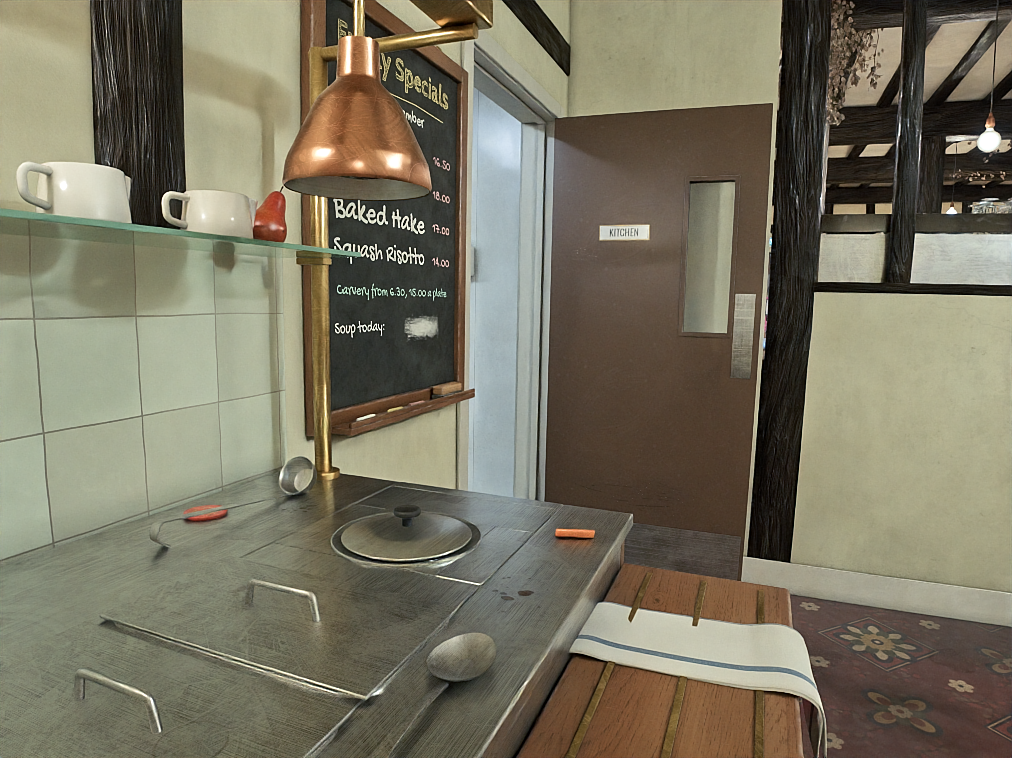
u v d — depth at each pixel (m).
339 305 1.374
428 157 1.686
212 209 0.854
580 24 2.776
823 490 2.636
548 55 2.554
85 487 0.865
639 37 2.693
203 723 0.471
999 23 3.595
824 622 2.476
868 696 1.988
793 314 2.596
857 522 2.601
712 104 2.620
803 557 2.695
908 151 2.437
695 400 2.581
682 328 2.563
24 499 0.787
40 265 0.788
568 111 2.842
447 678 0.536
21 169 0.633
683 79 2.649
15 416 0.772
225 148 1.068
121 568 0.757
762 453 2.710
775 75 2.519
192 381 1.028
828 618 2.508
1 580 0.710
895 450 2.519
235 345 1.110
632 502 2.722
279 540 0.865
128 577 0.734
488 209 3.036
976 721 1.850
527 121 2.719
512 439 3.129
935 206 5.273
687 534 2.654
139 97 0.896
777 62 2.511
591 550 0.856
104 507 0.894
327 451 1.168
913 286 2.422
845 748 1.745
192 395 1.030
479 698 0.528
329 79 1.285
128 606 0.648
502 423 3.138
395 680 0.551
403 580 0.752
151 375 0.955
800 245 2.556
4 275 0.748
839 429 2.587
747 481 2.546
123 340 0.907
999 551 2.419
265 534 0.886
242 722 0.475
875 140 5.435
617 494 2.741
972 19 3.164
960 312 2.380
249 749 0.446
